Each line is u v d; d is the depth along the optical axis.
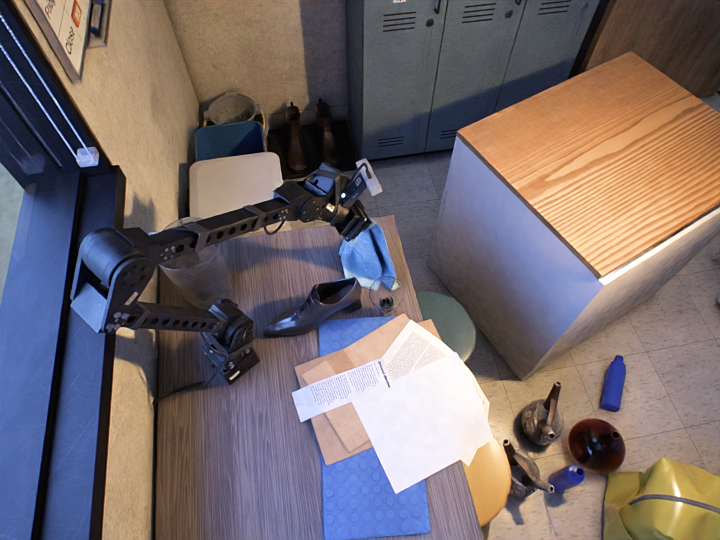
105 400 0.878
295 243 1.373
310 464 1.076
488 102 2.235
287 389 1.161
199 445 1.094
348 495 1.041
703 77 2.662
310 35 2.233
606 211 1.382
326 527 1.010
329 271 1.328
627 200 1.403
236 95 2.355
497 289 1.771
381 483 1.053
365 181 1.059
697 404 1.900
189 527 1.011
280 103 2.513
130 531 0.921
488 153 1.491
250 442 1.099
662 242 1.355
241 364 1.135
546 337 1.636
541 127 1.550
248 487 1.051
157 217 1.415
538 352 1.724
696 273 2.203
